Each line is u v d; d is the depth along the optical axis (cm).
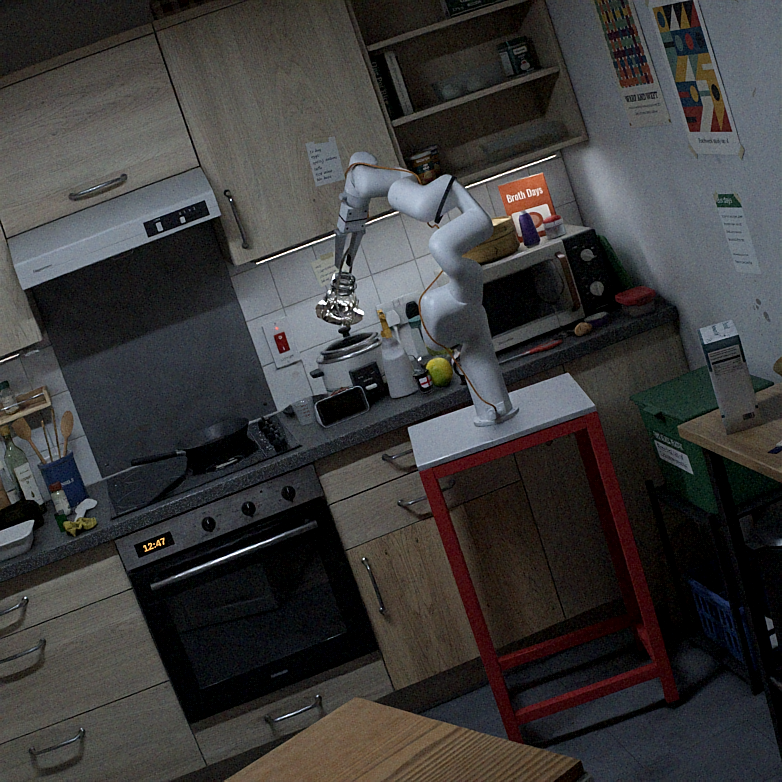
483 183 460.0
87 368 442.1
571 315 431.7
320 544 404.9
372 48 416.6
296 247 421.9
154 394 447.9
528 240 431.4
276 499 400.2
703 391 369.4
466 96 424.8
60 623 394.7
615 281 442.4
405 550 412.8
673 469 378.5
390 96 437.9
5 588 389.9
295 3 406.6
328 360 426.2
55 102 396.6
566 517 421.9
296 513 402.0
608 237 450.6
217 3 401.5
